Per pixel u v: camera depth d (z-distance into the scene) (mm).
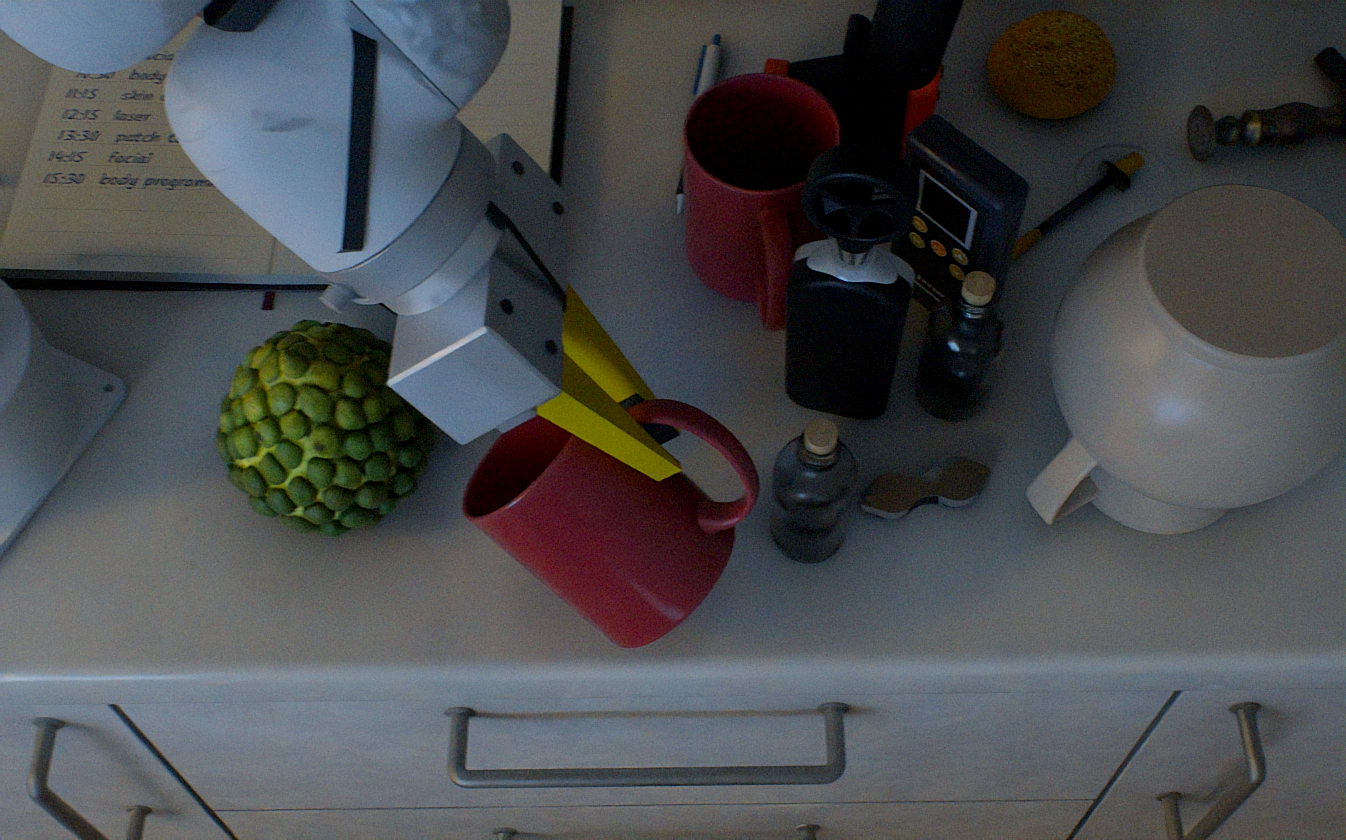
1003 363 850
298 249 569
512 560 791
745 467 684
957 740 897
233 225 885
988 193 751
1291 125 906
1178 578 785
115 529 801
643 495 689
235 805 987
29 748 890
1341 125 915
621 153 925
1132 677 773
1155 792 986
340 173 541
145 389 844
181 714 845
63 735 872
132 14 482
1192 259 679
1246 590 781
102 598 782
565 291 657
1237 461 682
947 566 789
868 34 861
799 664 764
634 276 880
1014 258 885
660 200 907
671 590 697
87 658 765
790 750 908
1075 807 1012
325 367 728
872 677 769
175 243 878
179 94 532
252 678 765
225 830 1039
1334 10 982
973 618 774
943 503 803
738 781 824
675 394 841
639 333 861
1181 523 790
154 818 1009
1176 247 682
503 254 595
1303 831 1066
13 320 776
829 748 833
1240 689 790
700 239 844
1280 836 1076
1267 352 655
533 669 764
